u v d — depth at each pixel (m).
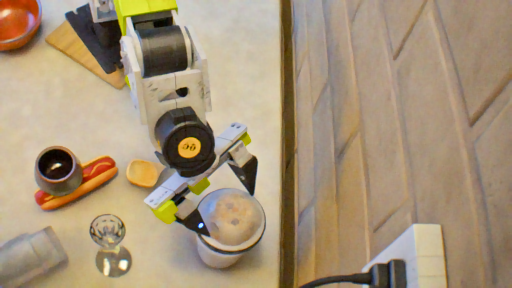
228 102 0.996
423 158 0.425
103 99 0.972
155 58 0.585
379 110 0.554
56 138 0.909
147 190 0.865
